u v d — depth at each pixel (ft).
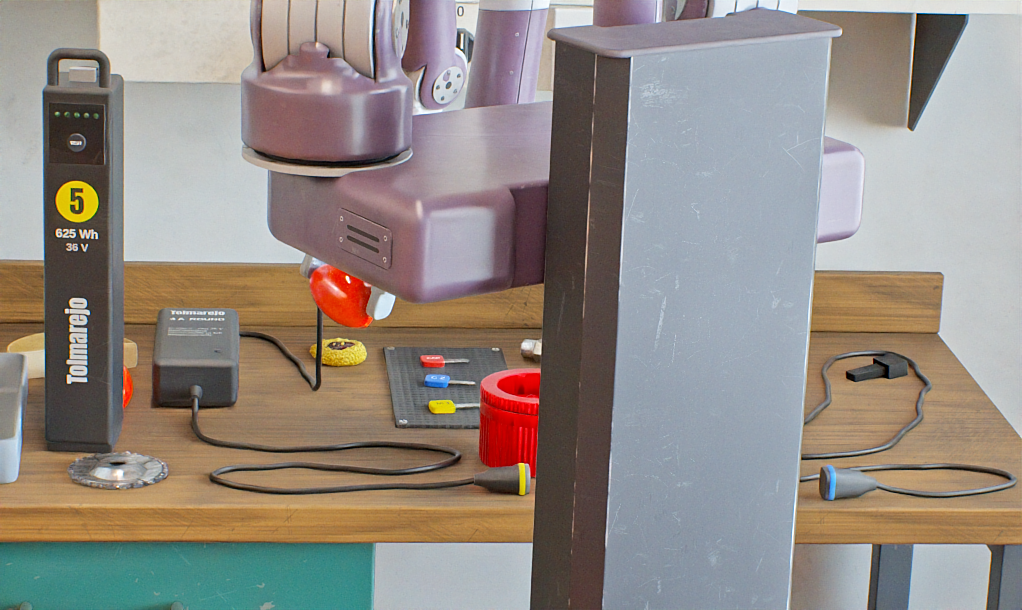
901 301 10.417
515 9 8.551
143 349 9.882
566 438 6.750
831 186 7.249
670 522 6.877
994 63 10.287
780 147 6.762
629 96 6.457
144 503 8.421
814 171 6.846
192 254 10.200
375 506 8.487
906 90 10.284
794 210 6.842
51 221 8.593
